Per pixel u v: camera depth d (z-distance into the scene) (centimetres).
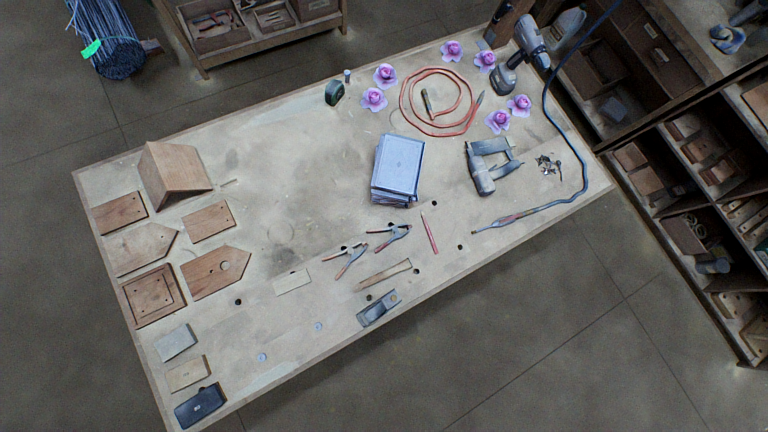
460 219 105.1
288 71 208.5
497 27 117.7
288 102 107.5
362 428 161.6
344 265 96.2
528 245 200.0
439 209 105.0
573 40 223.2
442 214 104.7
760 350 190.2
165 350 82.0
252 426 155.4
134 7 205.4
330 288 93.9
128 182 93.8
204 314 87.6
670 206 207.3
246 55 197.0
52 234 164.9
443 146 111.3
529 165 114.1
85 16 169.5
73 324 156.0
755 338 187.3
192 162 95.0
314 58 213.7
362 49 220.9
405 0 237.5
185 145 96.2
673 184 215.3
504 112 113.6
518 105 116.4
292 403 160.3
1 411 143.2
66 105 183.1
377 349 172.3
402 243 100.4
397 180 89.9
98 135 181.2
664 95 201.8
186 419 78.0
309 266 94.7
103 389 150.9
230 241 93.5
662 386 188.4
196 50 184.6
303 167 102.4
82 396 149.0
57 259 162.3
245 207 96.5
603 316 194.7
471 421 169.4
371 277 94.4
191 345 83.7
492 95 119.8
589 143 226.7
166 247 89.5
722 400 191.3
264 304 90.4
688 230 192.0
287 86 205.6
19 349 150.2
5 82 181.7
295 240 96.1
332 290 93.9
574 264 201.0
